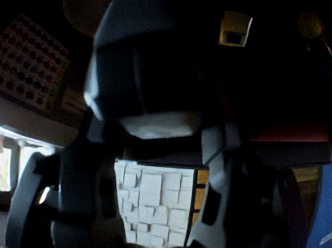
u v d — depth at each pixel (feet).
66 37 0.952
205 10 0.712
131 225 3.967
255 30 0.683
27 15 0.447
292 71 1.816
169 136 0.214
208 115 0.184
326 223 0.979
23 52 0.600
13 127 0.666
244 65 2.261
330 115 1.650
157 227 3.688
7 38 0.363
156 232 3.653
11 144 7.631
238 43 0.932
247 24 0.694
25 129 0.788
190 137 0.244
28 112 0.807
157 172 4.139
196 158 2.373
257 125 2.039
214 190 0.165
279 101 1.945
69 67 1.216
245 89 2.227
